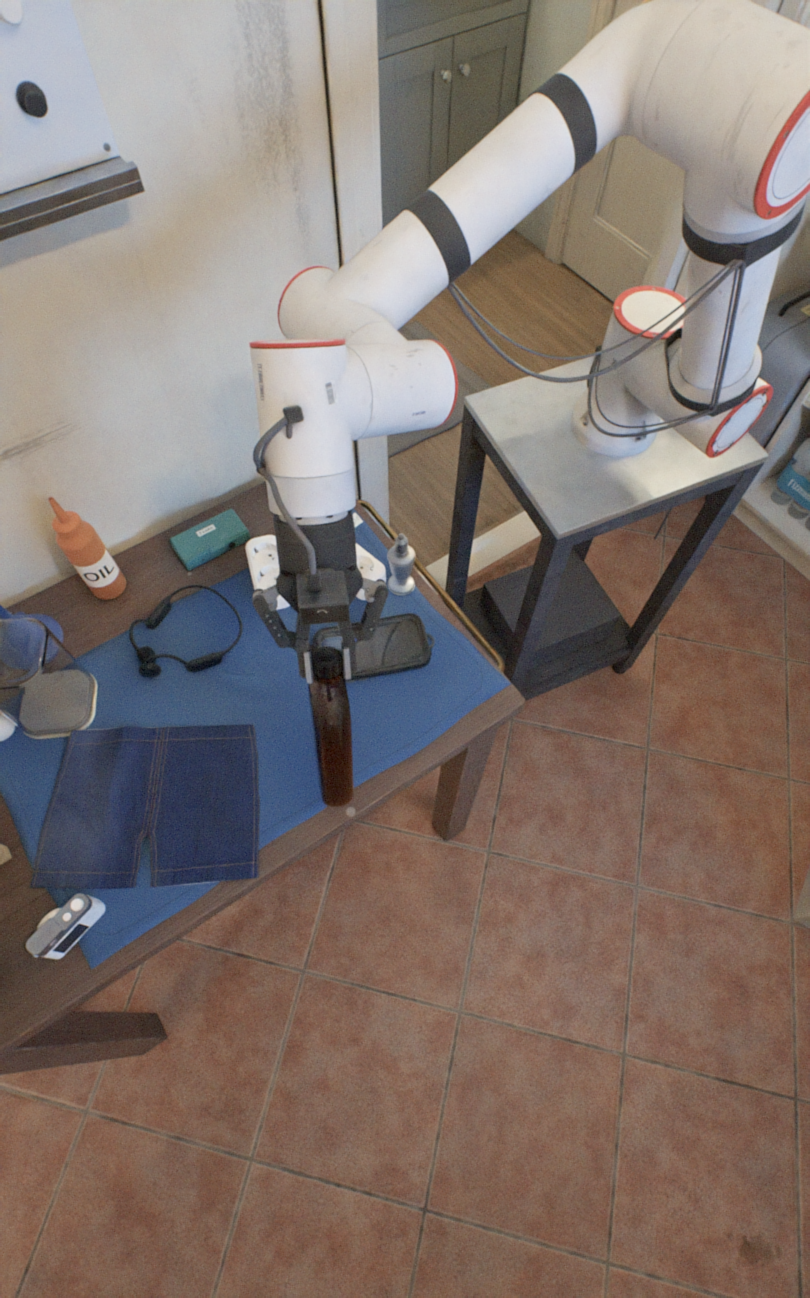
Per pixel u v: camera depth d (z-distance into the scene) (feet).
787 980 4.960
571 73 2.025
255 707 3.185
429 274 2.107
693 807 5.541
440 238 2.063
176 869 2.837
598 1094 4.630
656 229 7.420
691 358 2.833
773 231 2.135
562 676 5.566
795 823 5.486
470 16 6.949
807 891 5.151
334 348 1.763
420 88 7.228
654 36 1.933
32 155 2.184
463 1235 4.282
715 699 5.983
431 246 2.067
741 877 5.290
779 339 5.478
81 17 2.027
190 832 2.908
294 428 1.809
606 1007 4.872
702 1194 4.384
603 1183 4.407
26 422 2.859
